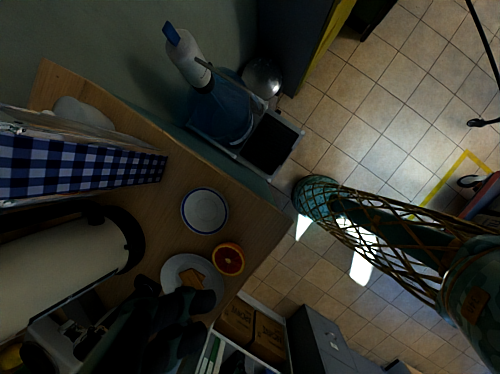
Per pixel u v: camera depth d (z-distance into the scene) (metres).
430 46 0.880
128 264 0.290
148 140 0.270
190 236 0.289
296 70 0.764
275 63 0.688
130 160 0.192
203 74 0.319
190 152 0.264
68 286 0.186
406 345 1.216
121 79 0.340
